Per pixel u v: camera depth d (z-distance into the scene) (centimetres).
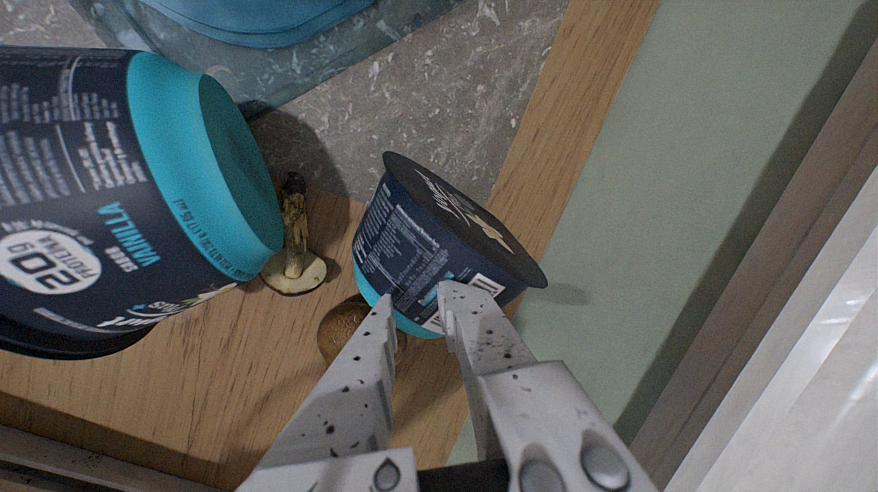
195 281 9.6
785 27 15.4
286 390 21.5
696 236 16.6
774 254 12.9
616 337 19.0
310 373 21.7
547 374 5.9
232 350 19.3
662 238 18.0
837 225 10.7
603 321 19.9
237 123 12.0
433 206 12.3
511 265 12.9
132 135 7.6
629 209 20.3
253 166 12.5
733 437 11.7
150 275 8.6
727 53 17.5
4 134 6.7
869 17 13.0
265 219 11.8
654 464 14.6
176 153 8.2
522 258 15.9
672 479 12.9
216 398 19.9
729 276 14.9
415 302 13.0
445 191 17.0
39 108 7.0
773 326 11.5
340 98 16.8
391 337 10.1
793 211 12.8
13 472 15.8
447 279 12.2
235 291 18.2
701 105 18.0
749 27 16.8
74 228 7.3
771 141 14.8
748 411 11.5
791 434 11.1
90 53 8.2
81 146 7.2
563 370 5.9
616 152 22.3
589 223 22.8
